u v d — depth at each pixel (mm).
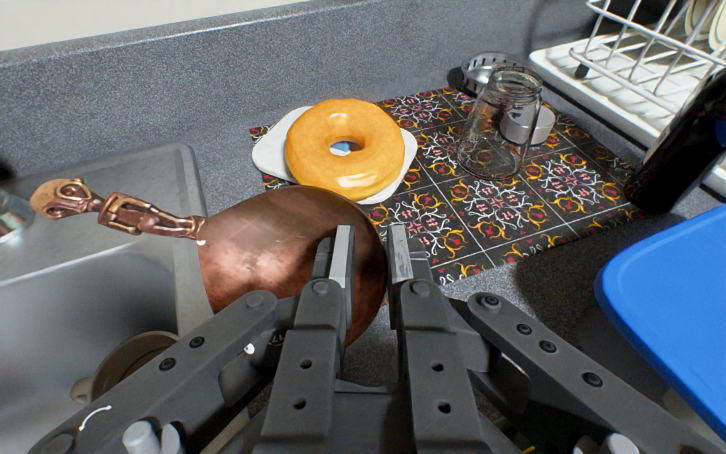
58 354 332
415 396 67
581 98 395
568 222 292
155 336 327
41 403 361
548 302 248
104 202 166
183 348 86
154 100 350
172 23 327
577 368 78
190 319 241
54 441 65
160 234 167
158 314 345
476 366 99
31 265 271
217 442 194
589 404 70
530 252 274
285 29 352
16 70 291
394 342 231
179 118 373
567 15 483
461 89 430
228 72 359
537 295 252
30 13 287
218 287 158
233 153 360
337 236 133
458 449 57
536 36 488
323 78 406
